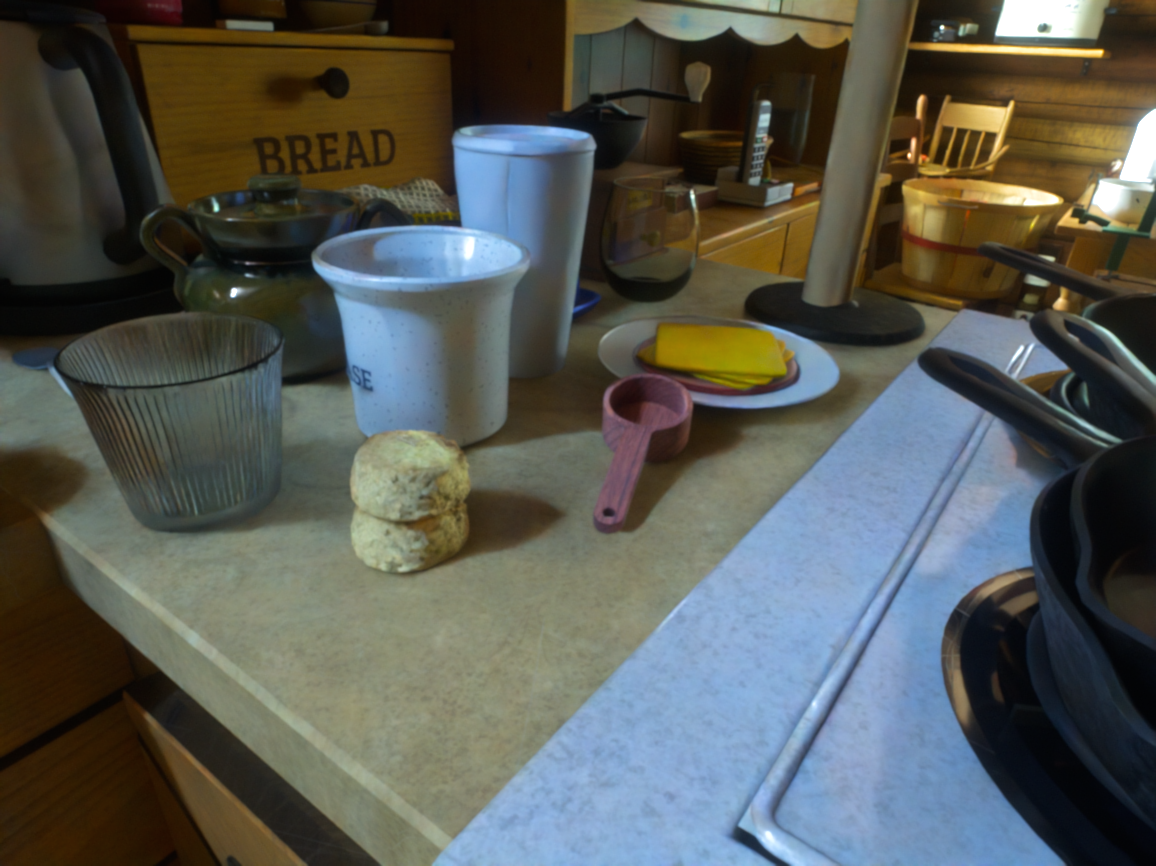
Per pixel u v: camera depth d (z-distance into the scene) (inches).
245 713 10.97
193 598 12.02
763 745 9.25
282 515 14.16
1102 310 17.15
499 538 13.81
